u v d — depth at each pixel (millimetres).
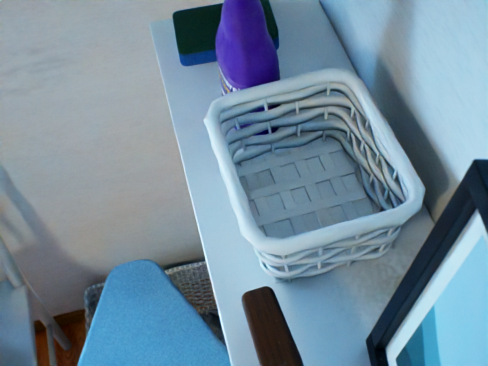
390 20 581
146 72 1473
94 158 1636
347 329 528
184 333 1133
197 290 2069
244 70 593
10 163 1584
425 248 415
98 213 1796
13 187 1647
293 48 740
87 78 1448
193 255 2049
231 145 621
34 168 1615
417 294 440
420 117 564
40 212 1739
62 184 1679
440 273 412
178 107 698
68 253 1897
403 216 497
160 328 1143
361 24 661
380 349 499
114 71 1451
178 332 1135
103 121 1552
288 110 617
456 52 469
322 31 754
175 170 1737
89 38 1372
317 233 491
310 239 490
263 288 520
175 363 1101
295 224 588
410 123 591
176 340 1127
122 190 1748
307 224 589
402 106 601
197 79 722
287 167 631
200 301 2117
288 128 631
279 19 773
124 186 1738
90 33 1364
